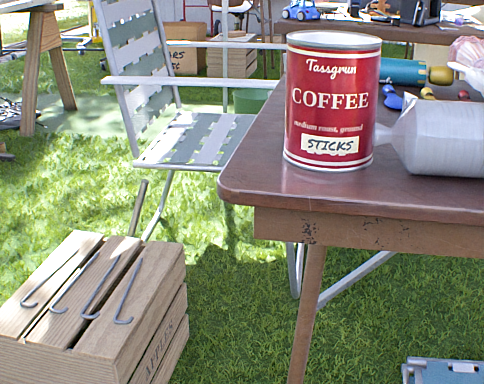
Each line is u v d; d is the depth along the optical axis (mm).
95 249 1413
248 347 1442
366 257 1870
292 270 1567
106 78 1410
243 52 4129
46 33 2998
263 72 4424
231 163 630
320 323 1524
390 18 2079
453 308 1572
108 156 2691
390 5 2413
